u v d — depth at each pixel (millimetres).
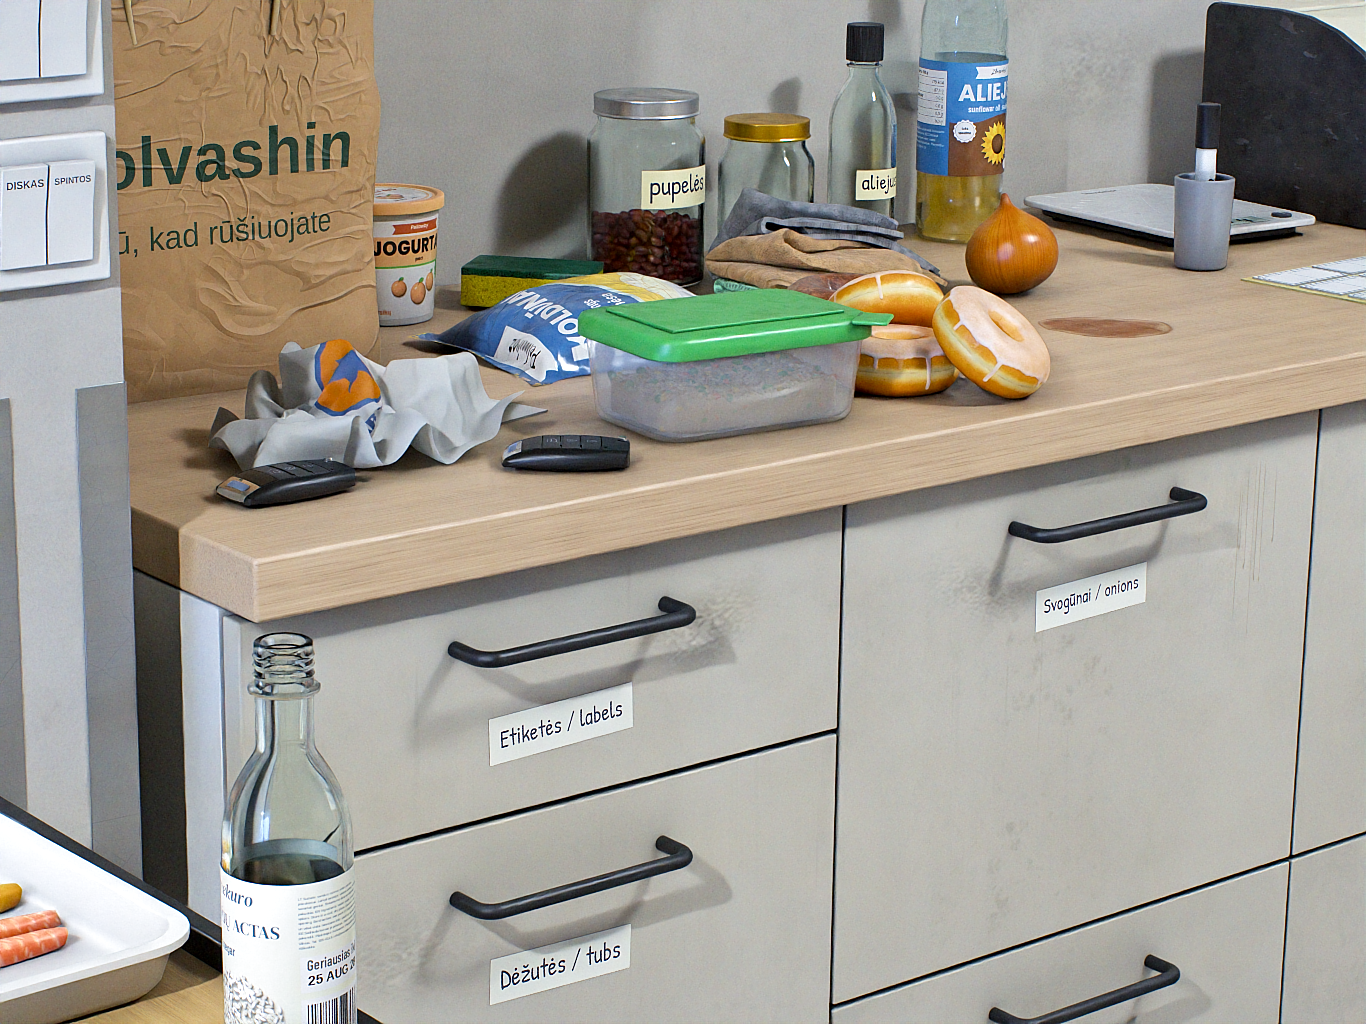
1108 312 2512
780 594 2094
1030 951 2323
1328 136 2900
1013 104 2943
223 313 2197
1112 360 2344
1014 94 2942
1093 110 3010
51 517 1778
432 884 1964
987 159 2773
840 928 2195
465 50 2552
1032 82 2953
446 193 2570
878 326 2263
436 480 1984
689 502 2002
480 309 2491
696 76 2704
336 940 1318
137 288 2153
